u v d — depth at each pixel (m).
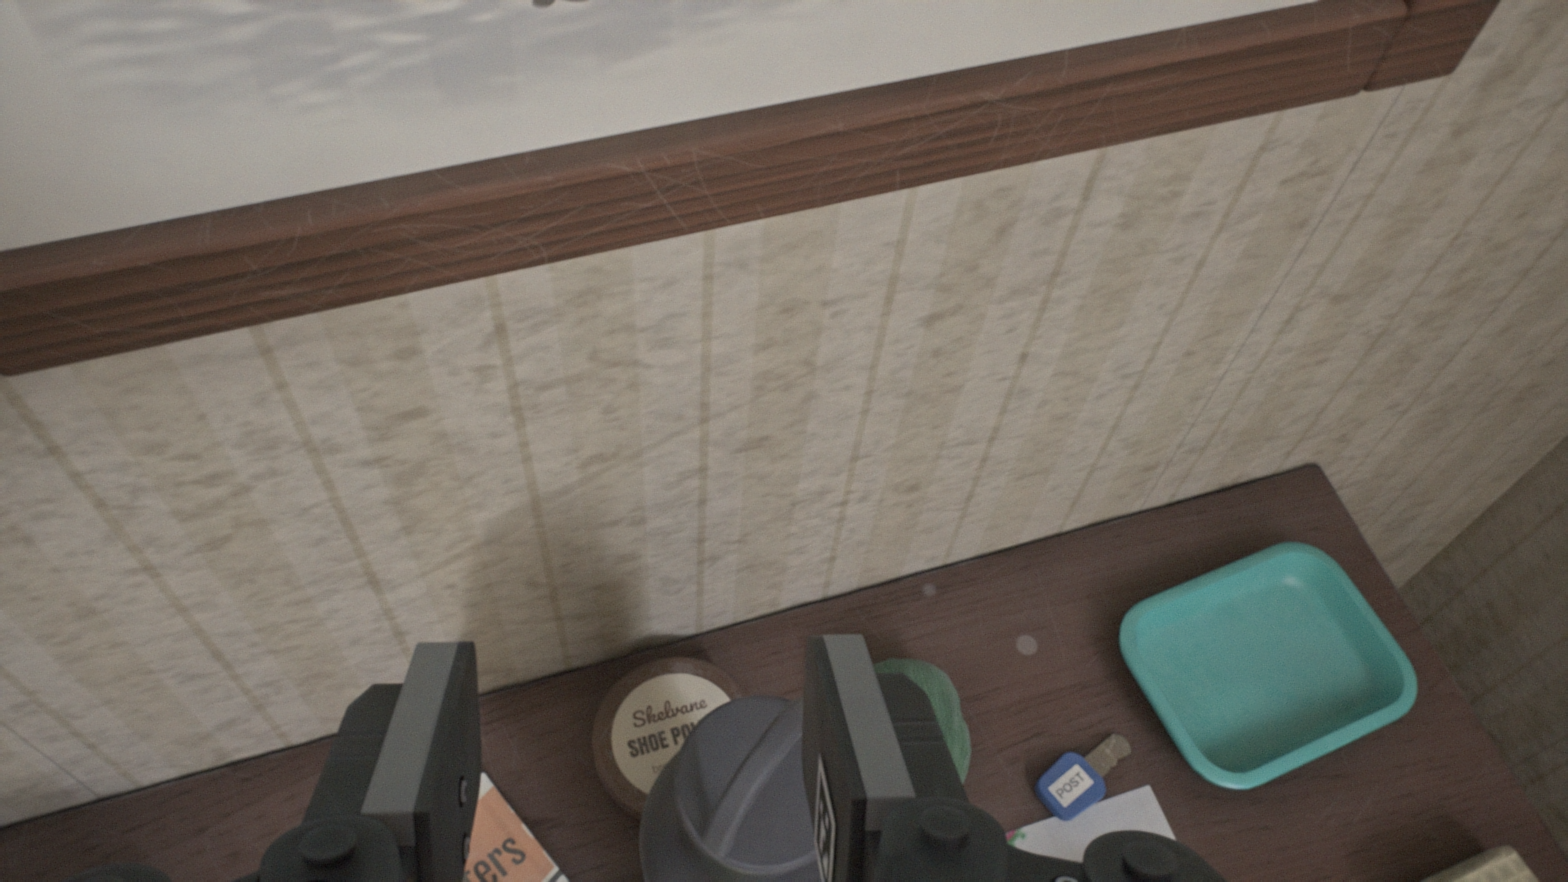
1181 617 0.646
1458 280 0.577
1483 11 0.378
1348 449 0.713
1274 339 0.567
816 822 0.155
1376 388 0.652
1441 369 0.658
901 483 0.570
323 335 0.369
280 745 0.593
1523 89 0.461
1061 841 0.589
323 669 0.543
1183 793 0.605
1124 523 0.681
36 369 0.314
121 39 0.257
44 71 0.259
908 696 0.156
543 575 0.535
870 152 0.344
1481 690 0.946
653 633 0.621
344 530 0.458
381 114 0.295
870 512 0.585
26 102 0.264
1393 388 0.659
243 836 0.571
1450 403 0.703
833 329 0.450
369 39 0.277
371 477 0.436
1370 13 0.365
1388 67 0.386
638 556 0.548
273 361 0.372
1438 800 0.610
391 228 0.312
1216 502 0.691
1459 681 0.966
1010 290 0.465
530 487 0.474
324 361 0.379
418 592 0.513
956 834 0.121
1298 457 0.698
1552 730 0.888
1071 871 0.127
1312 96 0.386
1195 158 0.433
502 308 0.384
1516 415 0.754
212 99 0.277
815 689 0.157
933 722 0.151
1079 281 0.475
